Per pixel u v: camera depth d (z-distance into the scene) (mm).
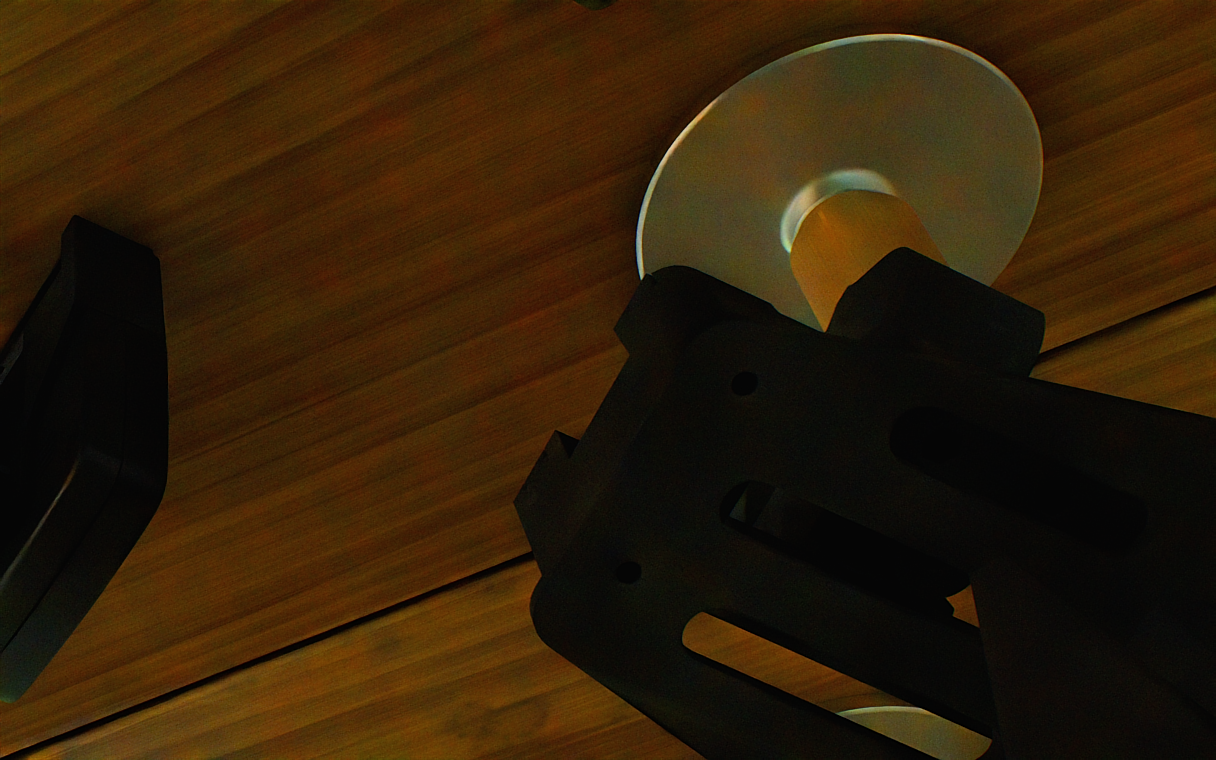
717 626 422
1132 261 365
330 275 366
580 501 223
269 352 376
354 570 412
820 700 437
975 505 217
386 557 409
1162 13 334
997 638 73
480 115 345
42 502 317
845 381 212
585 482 224
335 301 369
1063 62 340
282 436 389
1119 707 65
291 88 342
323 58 338
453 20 334
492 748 446
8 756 450
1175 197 357
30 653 332
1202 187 355
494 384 382
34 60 338
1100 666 67
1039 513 232
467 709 438
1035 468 230
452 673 430
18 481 325
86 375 322
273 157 350
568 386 382
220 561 410
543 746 445
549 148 349
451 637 424
